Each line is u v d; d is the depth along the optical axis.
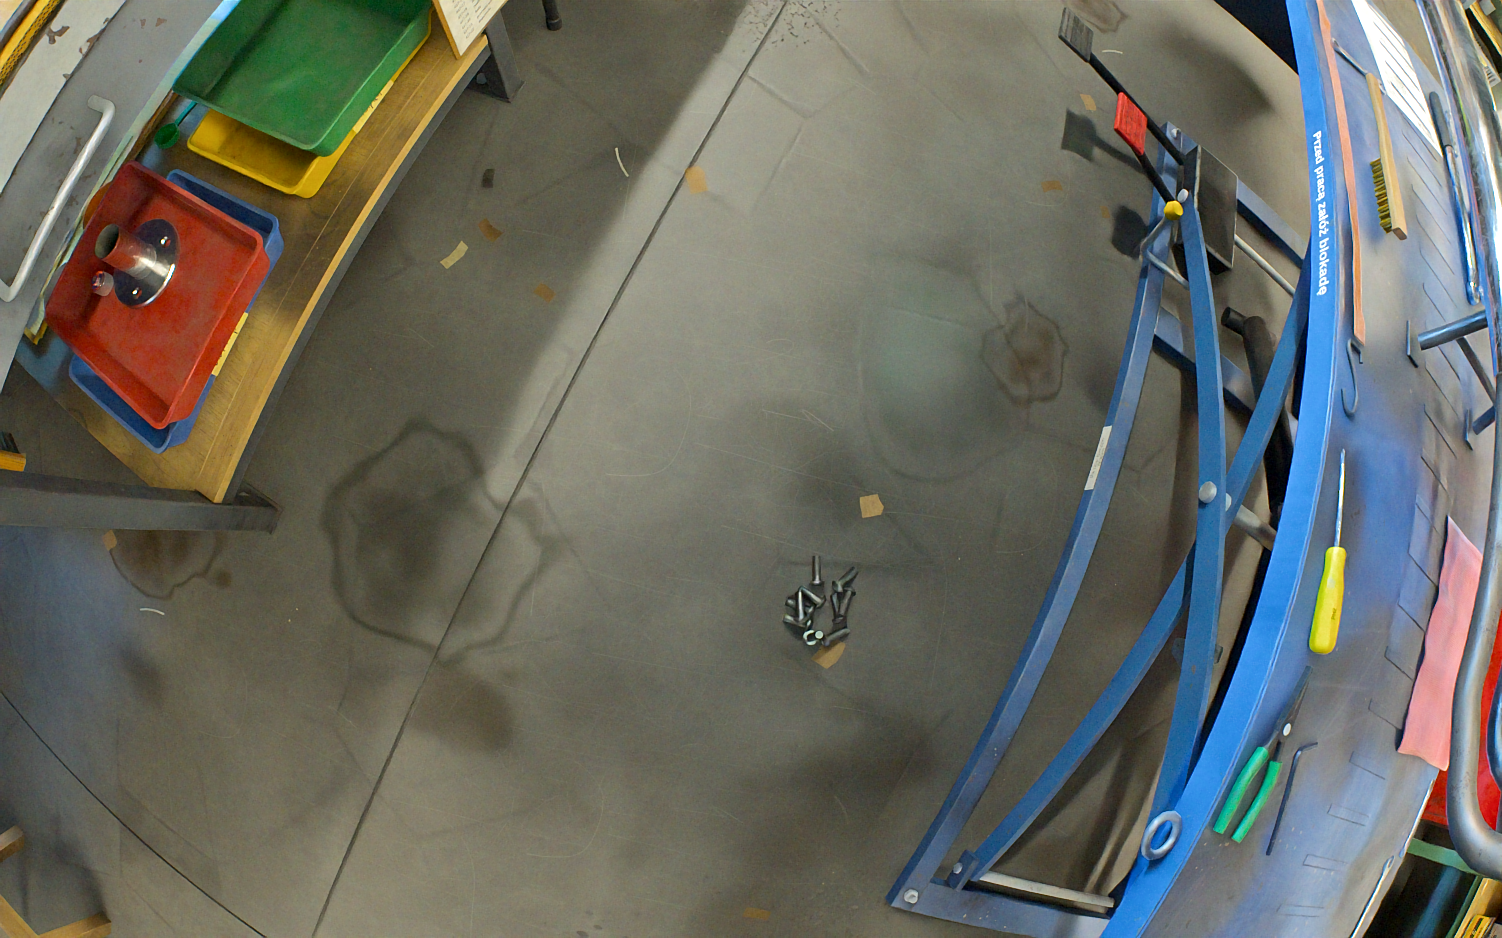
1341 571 0.372
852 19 1.042
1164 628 0.688
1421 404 0.416
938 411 0.941
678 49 1.028
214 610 0.898
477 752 0.873
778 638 0.897
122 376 0.677
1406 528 0.396
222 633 0.893
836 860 0.846
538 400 0.944
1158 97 1.035
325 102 0.754
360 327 0.960
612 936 0.828
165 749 0.860
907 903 0.804
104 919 0.782
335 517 0.920
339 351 0.955
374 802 0.858
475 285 0.968
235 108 0.757
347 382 0.948
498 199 0.988
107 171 0.792
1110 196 0.996
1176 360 0.950
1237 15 0.971
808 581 0.908
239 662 0.887
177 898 0.813
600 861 0.849
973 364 0.951
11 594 0.891
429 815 0.857
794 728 0.878
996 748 0.840
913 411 0.941
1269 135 1.035
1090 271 0.975
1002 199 0.991
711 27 1.035
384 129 0.814
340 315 0.963
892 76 1.023
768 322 0.959
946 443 0.934
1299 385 0.937
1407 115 0.481
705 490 0.926
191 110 0.830
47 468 0.928
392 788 0.862
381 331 0.959
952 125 1.010
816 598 0.890
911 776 0.865
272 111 0.754
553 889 0.841
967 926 0.820
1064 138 1.012
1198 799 0.391
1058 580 0.883
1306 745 0.367
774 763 0.871
